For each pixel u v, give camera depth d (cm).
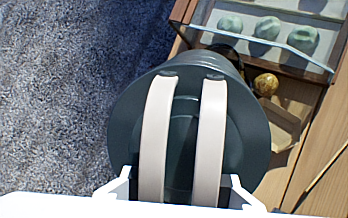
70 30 203.4
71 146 184.4
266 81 54.9
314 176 52.7
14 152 202.0
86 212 14.7
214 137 17.1
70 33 203.4
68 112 189.7
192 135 20.8
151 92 18.5
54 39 206.9
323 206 51.3
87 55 192.7
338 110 53.4
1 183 198.6
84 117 183.8
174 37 172.0
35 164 190.5
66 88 193.9
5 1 238.3
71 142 185.0
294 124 55.4
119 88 177.9
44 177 186.8
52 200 15.3
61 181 180.6
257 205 17.2
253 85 57.2
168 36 173.7
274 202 54.3
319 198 51.7
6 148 205.7
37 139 195.3
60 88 195.5
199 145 17.1
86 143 180.5
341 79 54.3
